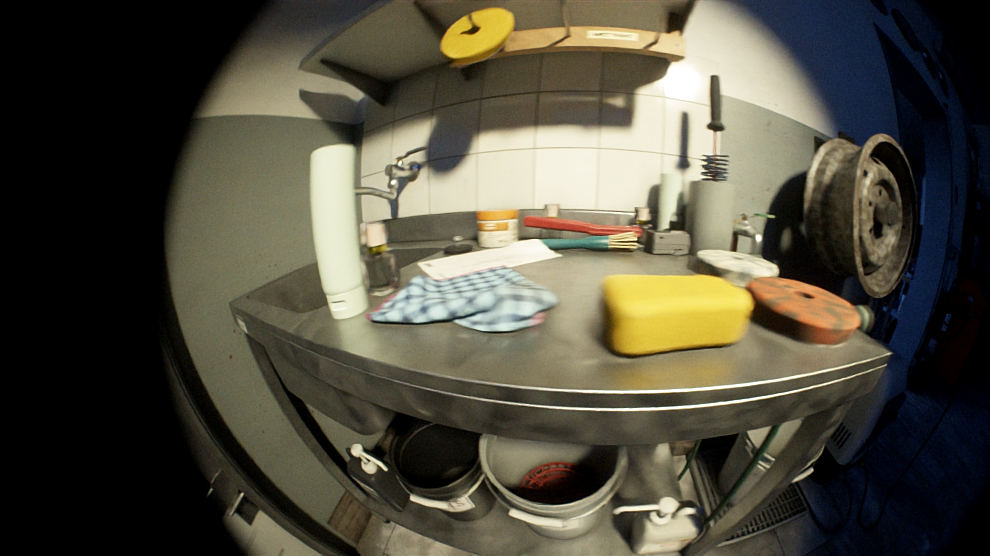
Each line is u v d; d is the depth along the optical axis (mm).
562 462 670
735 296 159
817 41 356
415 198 558
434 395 131
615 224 589
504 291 189
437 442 583
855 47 314
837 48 345
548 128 516
